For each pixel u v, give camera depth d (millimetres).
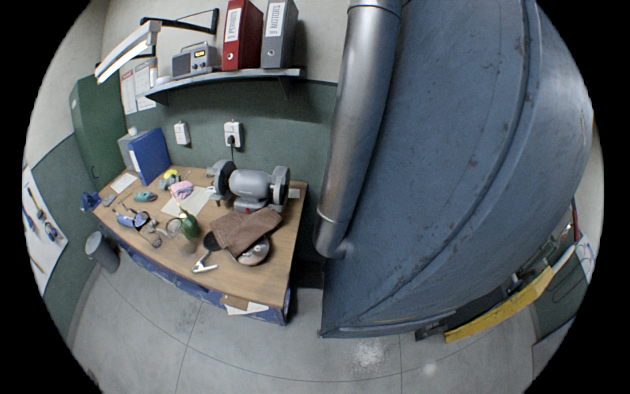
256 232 599
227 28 351
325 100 721
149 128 823
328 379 663
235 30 360
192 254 511
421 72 257
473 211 150
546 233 148
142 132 789
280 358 779
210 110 769
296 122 798
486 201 127
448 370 513
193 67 497
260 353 785
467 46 110
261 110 769
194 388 367
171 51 518
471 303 720
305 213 1162
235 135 808
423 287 237
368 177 613
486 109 114
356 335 734
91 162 499
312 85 683
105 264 668
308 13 465
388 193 419
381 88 358
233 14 317
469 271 211
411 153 318
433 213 226
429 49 208
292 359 785
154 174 818
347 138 448
